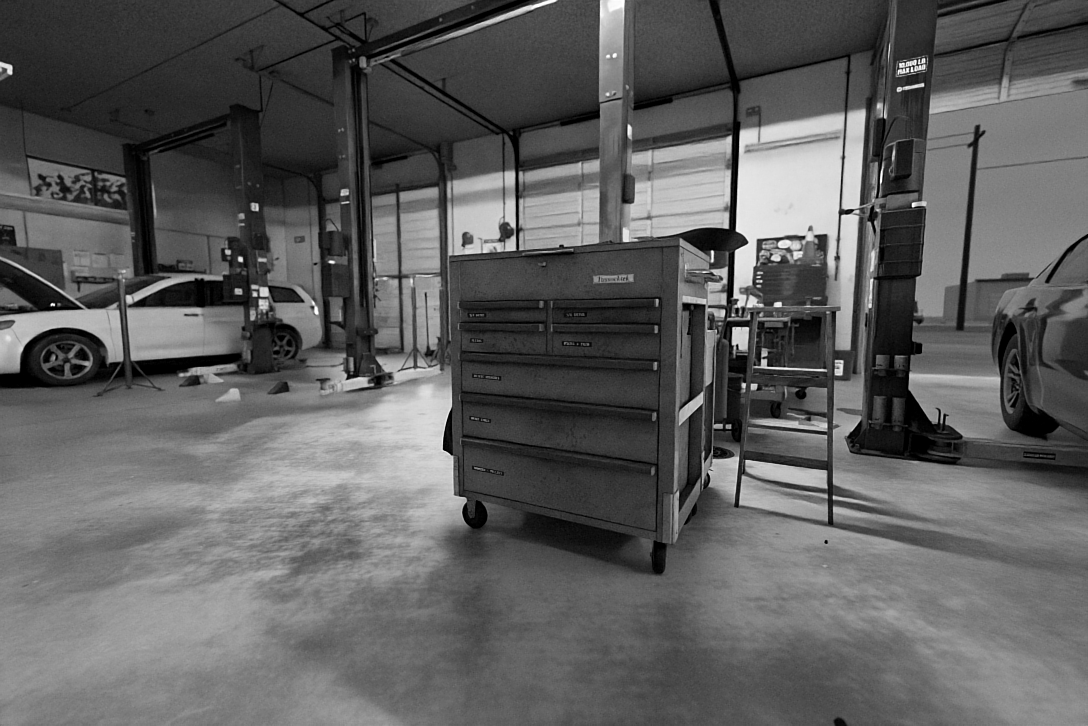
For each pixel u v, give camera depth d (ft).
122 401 15.134
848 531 6.000
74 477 8.080
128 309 19.968
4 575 5.063
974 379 19.769
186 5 17.516
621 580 4.895
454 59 21.101
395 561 5.282
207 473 8.242
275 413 13.218
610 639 4.012
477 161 30.451
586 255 4.857
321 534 5.938
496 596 4.622
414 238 33.231
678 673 3.636
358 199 18.158
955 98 19.175
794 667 3.701
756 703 3.361
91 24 18.710
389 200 34.259
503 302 5.279
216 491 7.401
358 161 17.987
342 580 4.911
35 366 17.531
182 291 22.954
